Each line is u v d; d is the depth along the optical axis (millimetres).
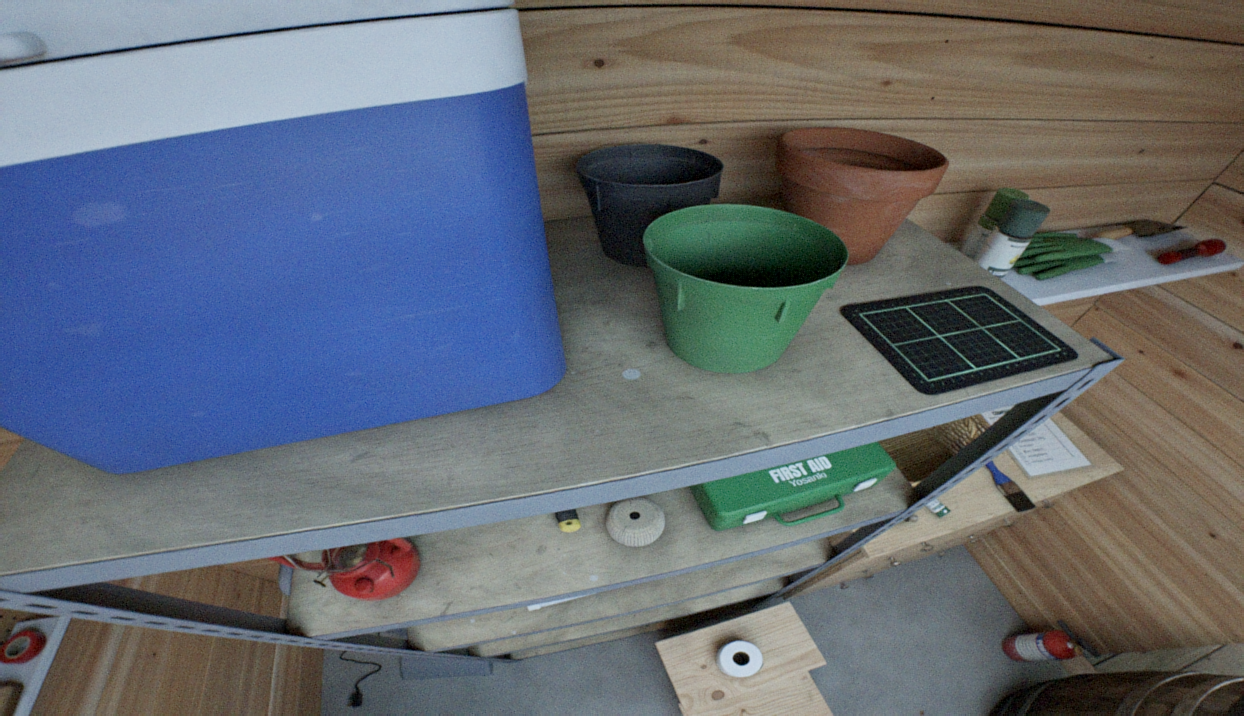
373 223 208
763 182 618
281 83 149
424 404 329
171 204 170
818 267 352
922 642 1560
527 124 211
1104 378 1184
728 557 643
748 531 672
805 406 353
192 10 124
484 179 209
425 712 1397
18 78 121
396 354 281
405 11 143
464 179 205
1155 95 623
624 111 494
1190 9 512
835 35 467
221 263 198
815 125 560
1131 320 1084
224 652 1117
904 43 488
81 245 170
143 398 246
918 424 367
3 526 261
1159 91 618
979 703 1387
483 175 207
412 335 273
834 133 485
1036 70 549
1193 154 761
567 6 407
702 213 369
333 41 144
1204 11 518
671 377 377
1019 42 511
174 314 211
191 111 146
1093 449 1205
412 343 278
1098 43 531
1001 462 1186
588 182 422
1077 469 1153
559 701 1439
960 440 1183
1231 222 836
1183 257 747
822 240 346
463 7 150
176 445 287
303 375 272
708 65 470
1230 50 578
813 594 1727
